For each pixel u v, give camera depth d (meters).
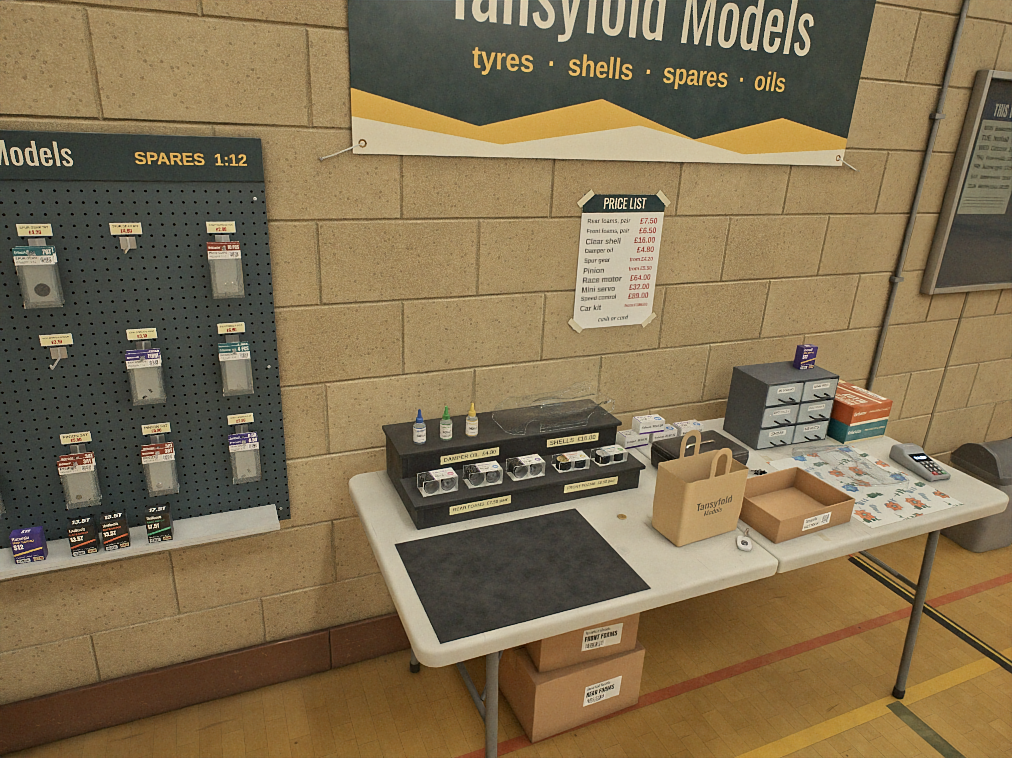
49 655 1.886
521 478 1.851
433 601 1.478
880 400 2.356
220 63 1.569
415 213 1.868
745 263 2.390
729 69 2.091
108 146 1.514
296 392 1.908
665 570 1.624
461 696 2.180
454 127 1.822
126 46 1.490
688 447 2.060
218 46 1.557
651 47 1.966
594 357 2.273
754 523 1.805
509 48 1.808
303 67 1.639
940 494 2.032
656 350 2.369
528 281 2.076
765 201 2.331
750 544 1.723
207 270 1.685
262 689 2.169
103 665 1.959
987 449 2.942
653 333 2.335
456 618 1.431
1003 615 2.677
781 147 2.270
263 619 2.117
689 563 1.654
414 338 1.993
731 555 1.693
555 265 2.094
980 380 3.193
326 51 1.647
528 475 1.856
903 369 2.939
